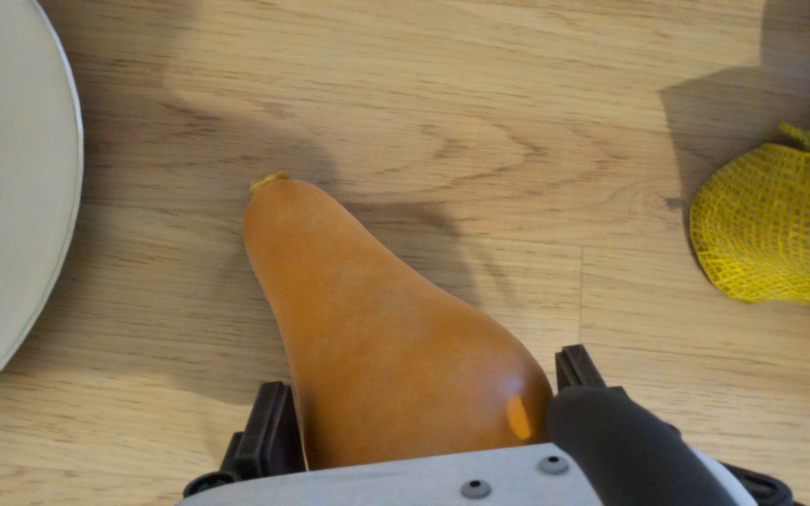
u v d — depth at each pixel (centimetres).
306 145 26.6
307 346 20.9
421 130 26.8
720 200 25.5
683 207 26.6
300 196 23.1
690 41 27.8
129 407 24.7
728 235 25.2
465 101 27.1
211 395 24.8
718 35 27.9
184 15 27.4
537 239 26.2
